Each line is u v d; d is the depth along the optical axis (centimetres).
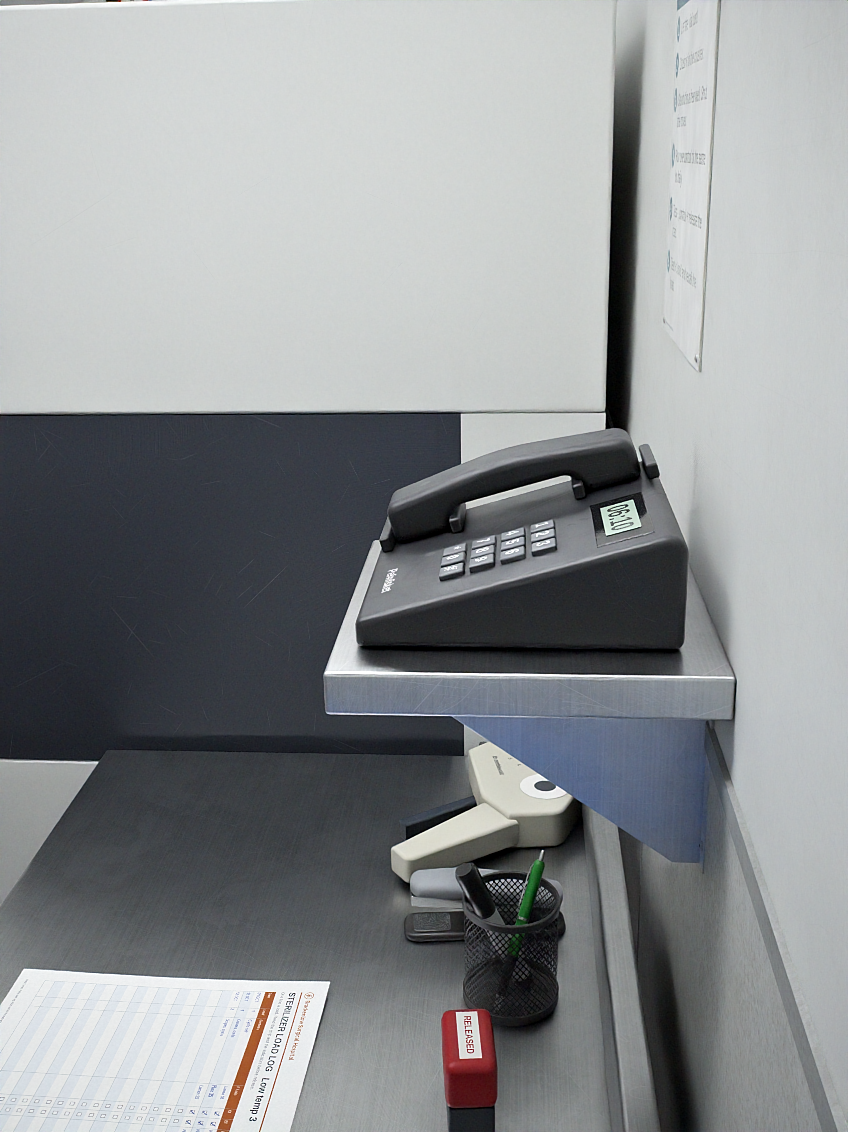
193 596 146.0
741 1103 67.6
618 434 85.0
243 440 139.3
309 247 131.8
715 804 77.0
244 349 135.9
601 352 133.0
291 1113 92.7
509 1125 91.2
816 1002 51.3
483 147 127.1
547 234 129.4
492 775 133.5
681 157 93.7
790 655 56.5
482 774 133.7
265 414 138.4
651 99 117.6
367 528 141.5
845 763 46.9
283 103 127.2
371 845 128.4
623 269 148.3
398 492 88.8
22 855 159.7
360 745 150.7
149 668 149.5
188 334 135.8
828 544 49.7
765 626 62.2
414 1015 103.0
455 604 73.7
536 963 107.7
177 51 126.4
